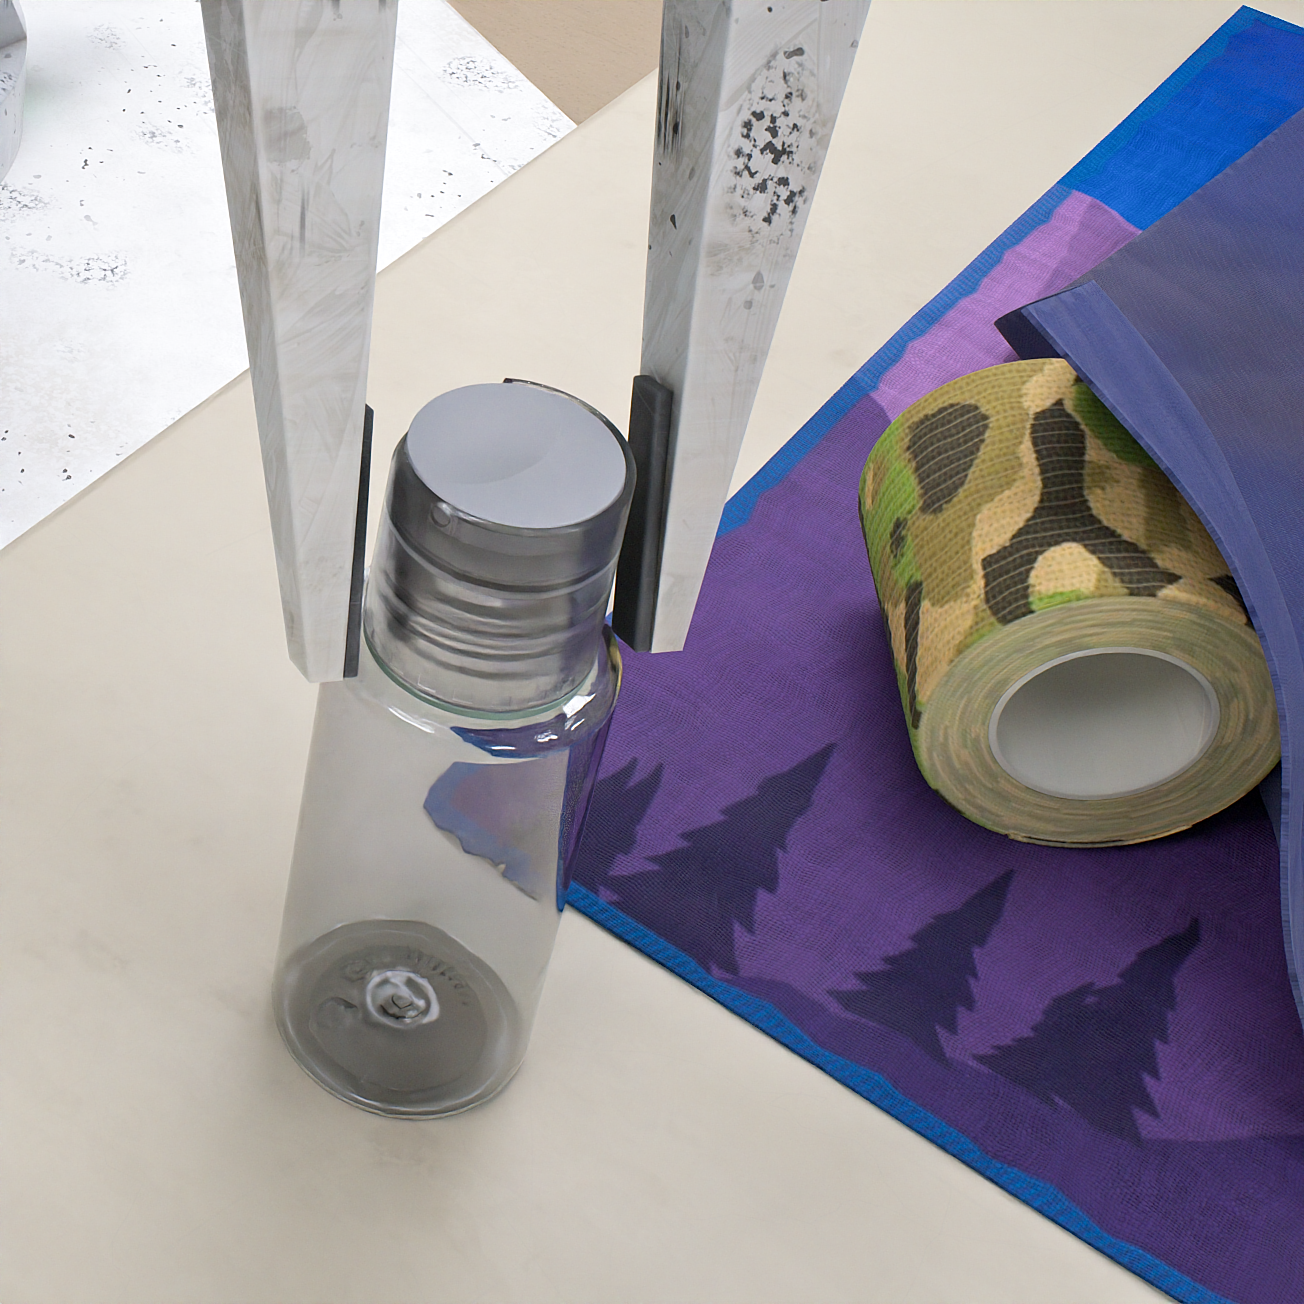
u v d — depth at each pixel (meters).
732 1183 0.329
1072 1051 0.348
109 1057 0.337
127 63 0.600
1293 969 0.333
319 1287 0.313
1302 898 0.348
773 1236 0.323
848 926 0.361
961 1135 0.336
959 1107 0.339
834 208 0.502
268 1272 0.314
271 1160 0.326
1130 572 0.347
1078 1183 0.332
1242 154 0.527
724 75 0.279
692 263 0.287
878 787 0.382
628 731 0.387
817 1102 0.339
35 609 0.400
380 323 0.463
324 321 0.275
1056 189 0.512
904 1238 0.325
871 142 0.522
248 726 0.384
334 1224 0.320
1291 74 0.553
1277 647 0.339
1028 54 0.554
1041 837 0.374
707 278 0.287
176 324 0.524
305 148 0.268
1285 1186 0.333
